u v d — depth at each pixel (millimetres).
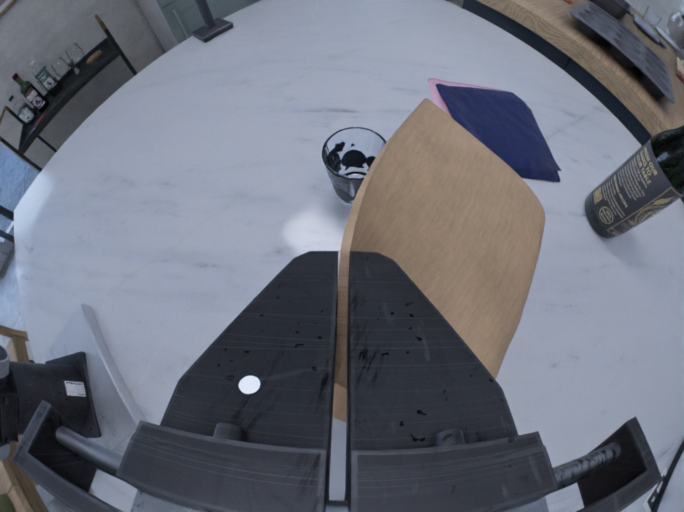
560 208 242
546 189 249
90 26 783
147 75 354
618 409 178
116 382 206
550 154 256
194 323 232
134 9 906
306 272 91
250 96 305
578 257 226
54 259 265
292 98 298
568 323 210
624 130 274
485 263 167
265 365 60
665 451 142
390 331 70
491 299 167
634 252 222
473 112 270
